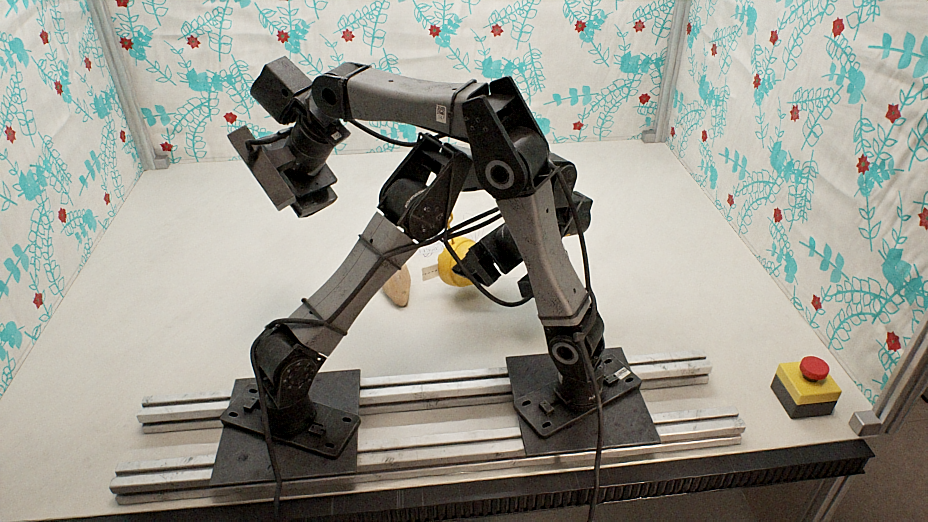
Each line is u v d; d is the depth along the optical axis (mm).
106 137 1411
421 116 760
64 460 901
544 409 899
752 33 1256
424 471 877
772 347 1092
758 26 1233
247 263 1284
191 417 931
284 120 882
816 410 960
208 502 850
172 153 1614
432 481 878
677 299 1196
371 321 1144
